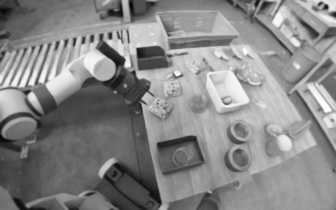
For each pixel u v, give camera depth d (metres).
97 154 1.335
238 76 0.860
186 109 0.737
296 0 1.876
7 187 1.060
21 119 0.282
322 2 1.822
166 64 0.852
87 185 1.184
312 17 1.746
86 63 0.415
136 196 1.026
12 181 1.091
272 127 0.675
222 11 3.121
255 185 1.301
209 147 0.646
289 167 1.409
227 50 1.023
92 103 1.612
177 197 0.532
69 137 1.386
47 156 1.260
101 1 2.560
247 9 3.038
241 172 0.598
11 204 0.199
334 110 1.617
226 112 0.749
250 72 0.854
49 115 1.482
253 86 0.863
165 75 0.842
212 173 0.589
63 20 2.500
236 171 0.583
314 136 1.633
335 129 1.480
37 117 0.341
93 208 0.535
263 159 0.633
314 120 1.766
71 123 1.465
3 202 0.187
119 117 1.555
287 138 0.598
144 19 2.619
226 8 3.245
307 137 0.711
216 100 0.716
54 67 1.049
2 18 2.511
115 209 0.697
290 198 1.241
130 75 0.498
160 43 1.290
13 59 1.098
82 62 0.432
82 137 1.402
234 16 3.054
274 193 1.265
